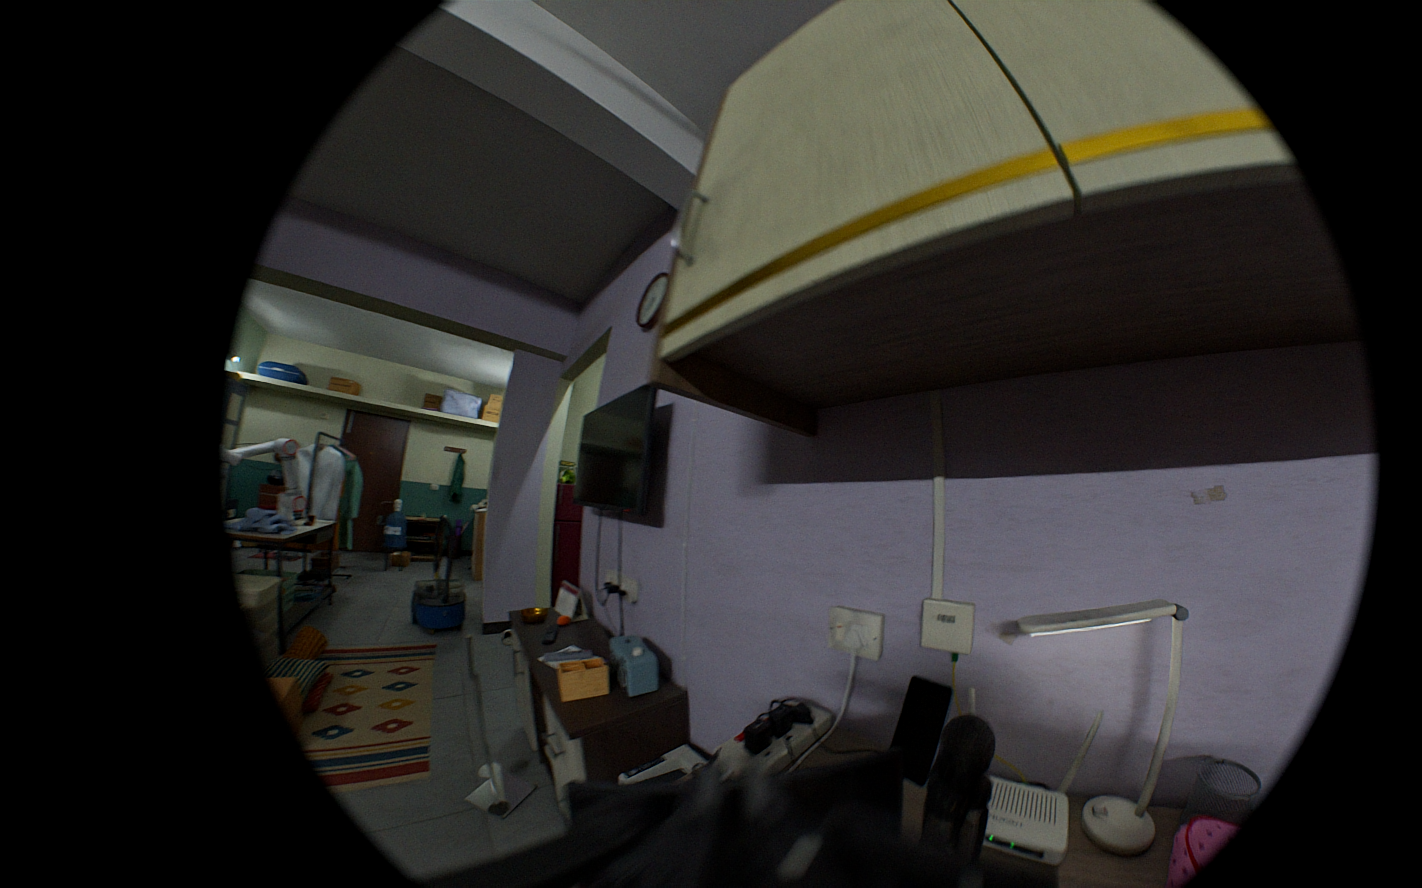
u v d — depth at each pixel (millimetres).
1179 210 135
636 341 1437
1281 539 211
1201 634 259
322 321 1868
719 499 872
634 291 1615
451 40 388
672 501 1016
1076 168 135
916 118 212
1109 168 123
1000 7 162
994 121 169
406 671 1113
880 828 58
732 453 866
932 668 482
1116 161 120
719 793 76
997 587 448
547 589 2313
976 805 209
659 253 1502
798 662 643
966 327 348
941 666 474
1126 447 363
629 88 854
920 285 285
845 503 638
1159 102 97
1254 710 183
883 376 511
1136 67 101
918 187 205
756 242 316
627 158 1025
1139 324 276
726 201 380
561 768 645
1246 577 235
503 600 2015
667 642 944
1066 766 319
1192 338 270
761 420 587
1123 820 205
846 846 54
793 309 340
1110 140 119
